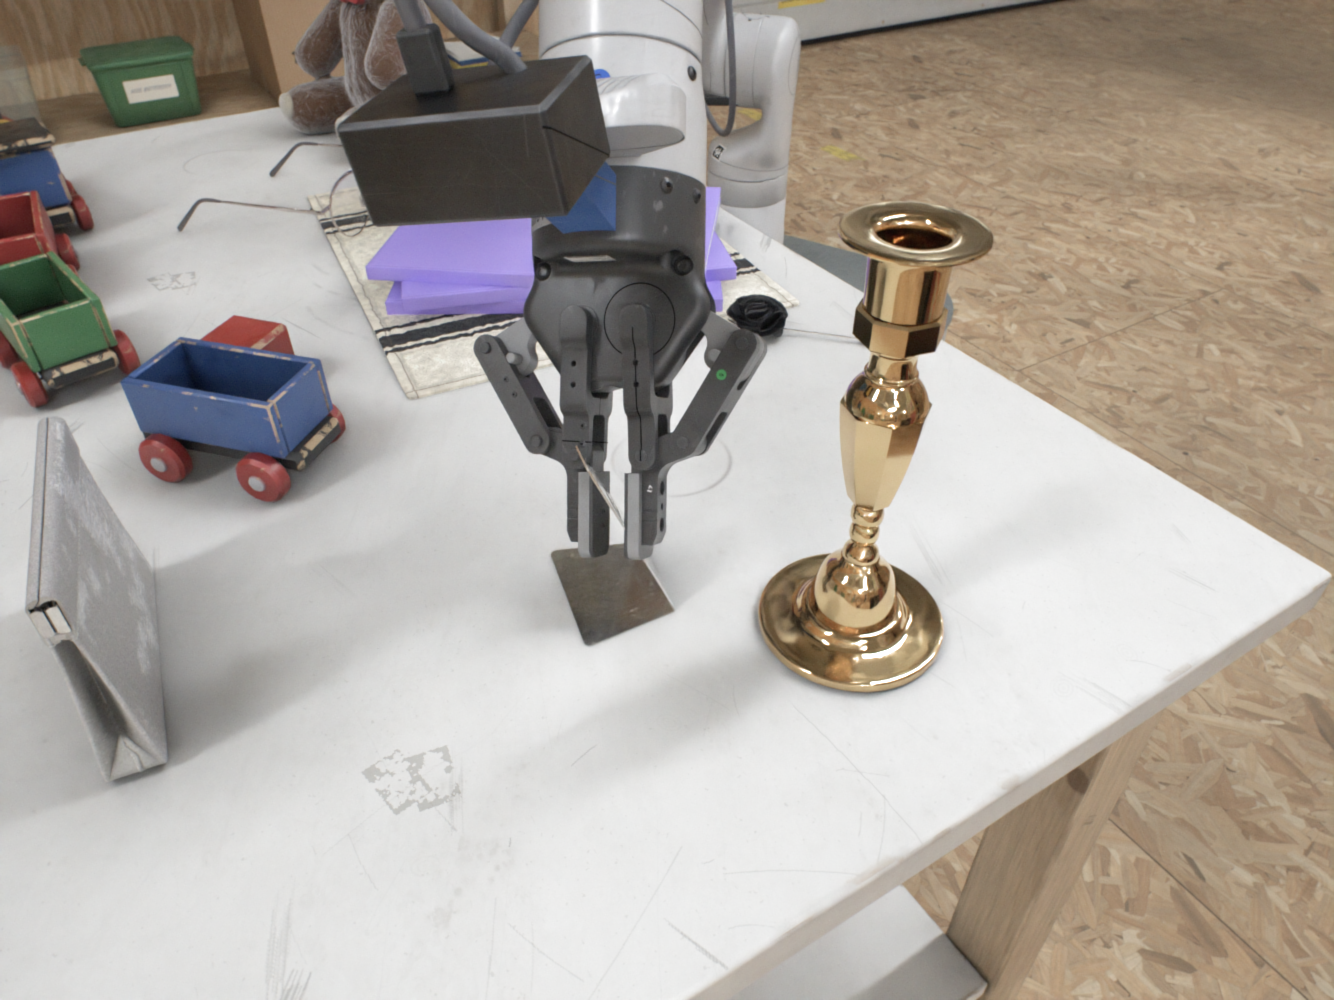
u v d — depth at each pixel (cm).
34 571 32.1
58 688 40.5
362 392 58.4
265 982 31.1
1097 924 89.8
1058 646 42.3
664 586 44.7
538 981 31.1
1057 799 56.8
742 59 98.3
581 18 38.0
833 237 209.0
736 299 63.7
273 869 34.2
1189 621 43.5
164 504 50.1
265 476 48.7
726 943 32.1
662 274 40.1
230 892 33.5
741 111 275.8
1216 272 195.9
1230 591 45.0
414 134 27.2
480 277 64.4
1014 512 49.5
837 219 216.5
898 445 35.4
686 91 39.0
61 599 31.8
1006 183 233.4
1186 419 154.7
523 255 66.2
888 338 32.8
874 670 40.5
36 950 31.9
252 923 32.6
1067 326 178.4
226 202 73.1
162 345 62.8
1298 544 131.2
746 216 108.5
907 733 38.7
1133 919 90.2
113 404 57.4
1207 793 100.8
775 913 32.9
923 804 36.2
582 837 35.1
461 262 65.4
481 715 39.5
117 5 226.7
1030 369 166.6
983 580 45.6
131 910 33.0
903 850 34.7
